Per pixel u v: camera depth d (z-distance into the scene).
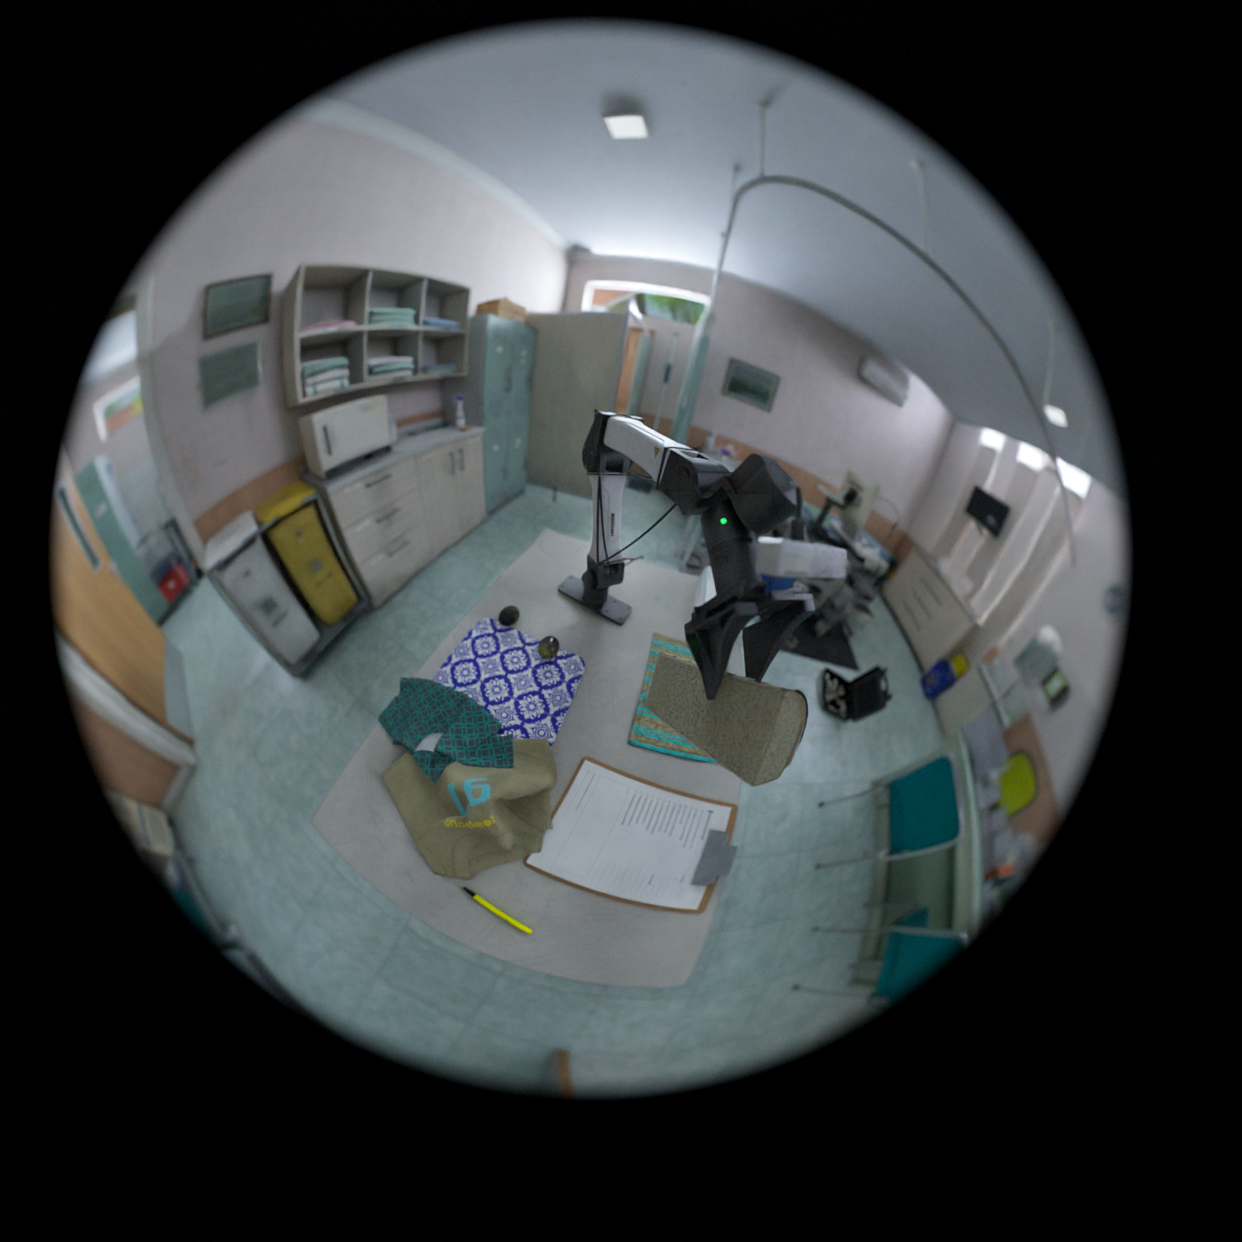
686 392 2.176
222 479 0.340
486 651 0.502
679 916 0.126
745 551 0.230
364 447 0.920
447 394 1.618
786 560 0.141
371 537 1.092
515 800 0.286
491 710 0.406
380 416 0.933
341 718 0.742
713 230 0.794
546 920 0.123
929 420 1.219
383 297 0.720
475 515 1.988
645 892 0.172
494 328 1.301
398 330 0.837
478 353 1.369
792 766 0.853
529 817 0.265
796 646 1.552
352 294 0.512
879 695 0.895
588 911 0.144
